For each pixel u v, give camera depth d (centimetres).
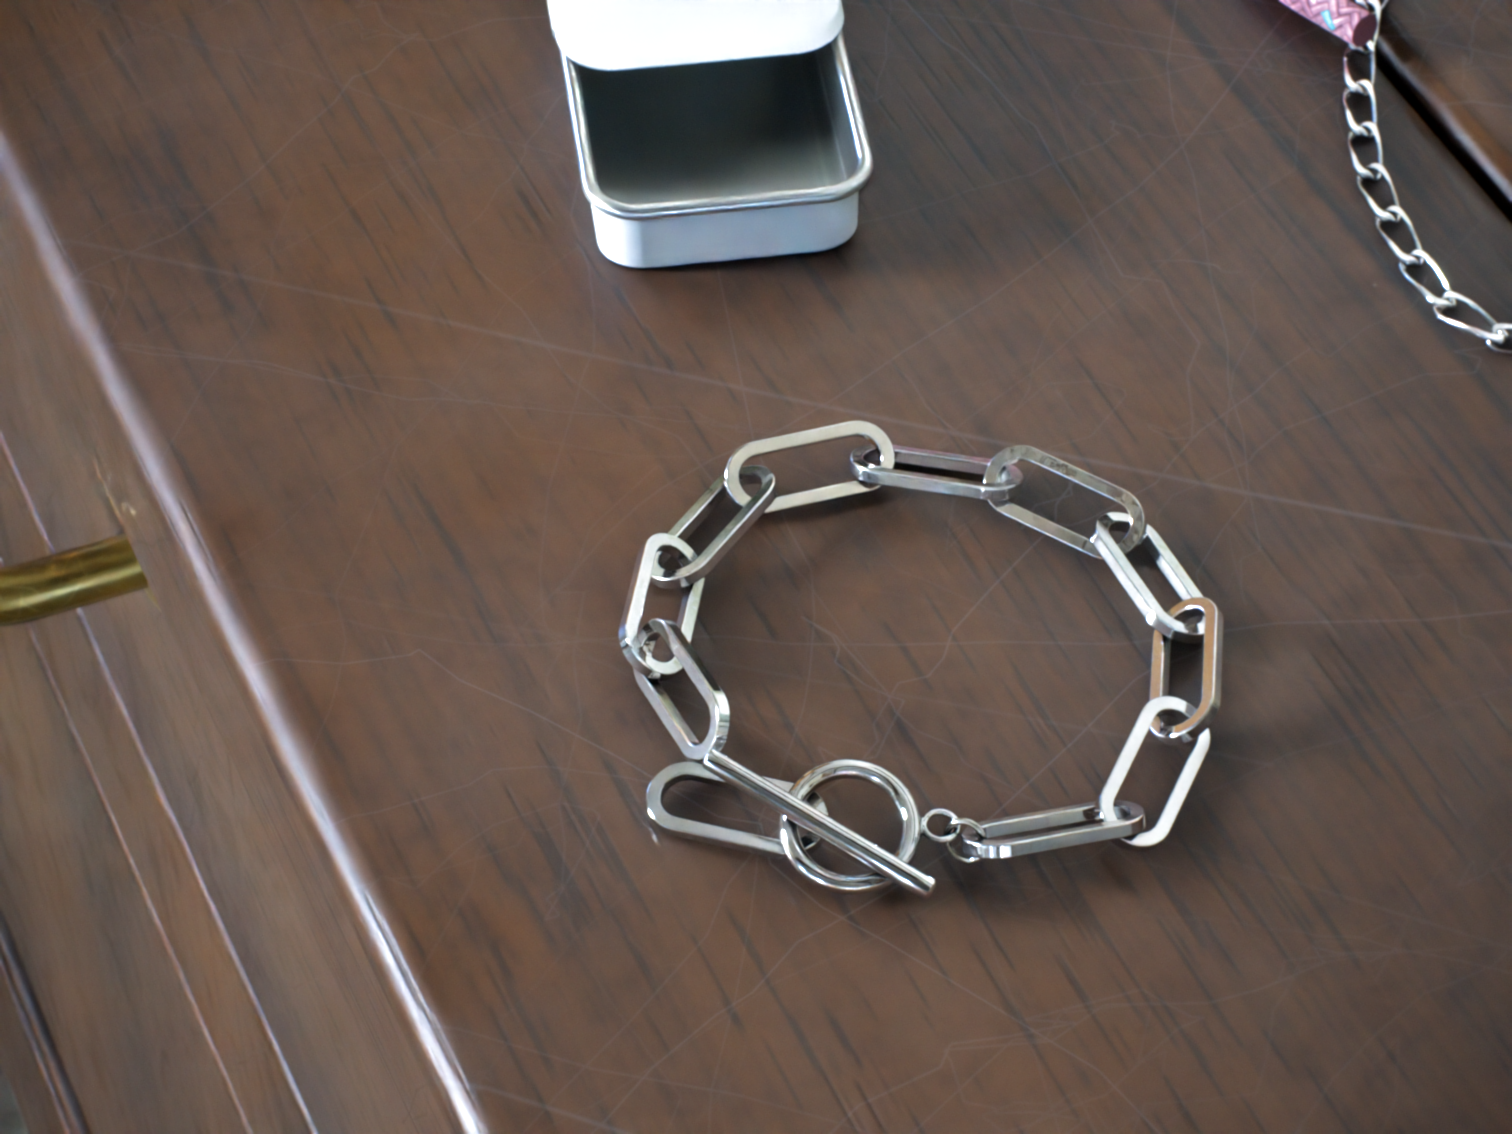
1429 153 45.2
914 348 43.0
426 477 41.7
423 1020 37.1
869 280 43.8
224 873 62.3
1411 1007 37.0
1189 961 37.4
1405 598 40.5
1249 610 40.4
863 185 43.4
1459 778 38.9
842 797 38.8
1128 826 37.9
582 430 42.2
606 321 43.3
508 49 46.5
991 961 37.4
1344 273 43.8
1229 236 44.2
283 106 45.8
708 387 42.6
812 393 42.6
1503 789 38.8
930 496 41.5
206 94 45.9
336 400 42.5
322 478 41.7
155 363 42.9
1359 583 40.7
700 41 44.7
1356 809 38.6
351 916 38.2
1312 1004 37.1
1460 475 41.7
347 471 41.8
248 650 40.2
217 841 61.1
